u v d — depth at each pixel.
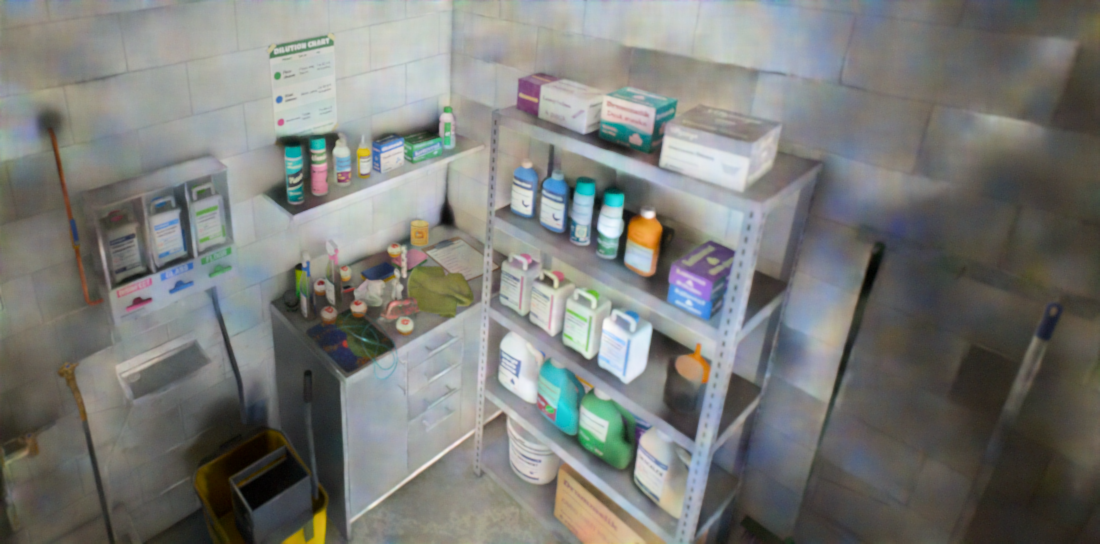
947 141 1.583
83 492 2.381
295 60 2.444
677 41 2.079
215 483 2.566
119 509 2.466
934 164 1.614
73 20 1.922
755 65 1.903
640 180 2.305
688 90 2.086
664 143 1.794
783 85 1.854
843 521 1.996
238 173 2.425
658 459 2.124
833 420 1.952
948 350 1.677
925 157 1.625
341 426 2.385
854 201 1.775
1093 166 1.392
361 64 2.652
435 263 2.920
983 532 1.705
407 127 2.916
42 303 2.094
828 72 1.755
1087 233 1.422
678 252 2.137
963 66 1.527
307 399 2.184
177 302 2.411
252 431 2.828
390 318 2.520
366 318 2.569
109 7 1.976
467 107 2.952
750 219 1.626
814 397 1.982
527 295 2.457
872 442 1.877
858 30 1.679
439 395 2.716
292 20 2.391
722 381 1.790
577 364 2.230
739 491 2.251
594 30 2.319
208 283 2.292
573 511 2.473
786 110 1.863
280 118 2.473
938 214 1.630
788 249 1.942
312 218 2.712
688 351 2.274
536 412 2.554
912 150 1.644
